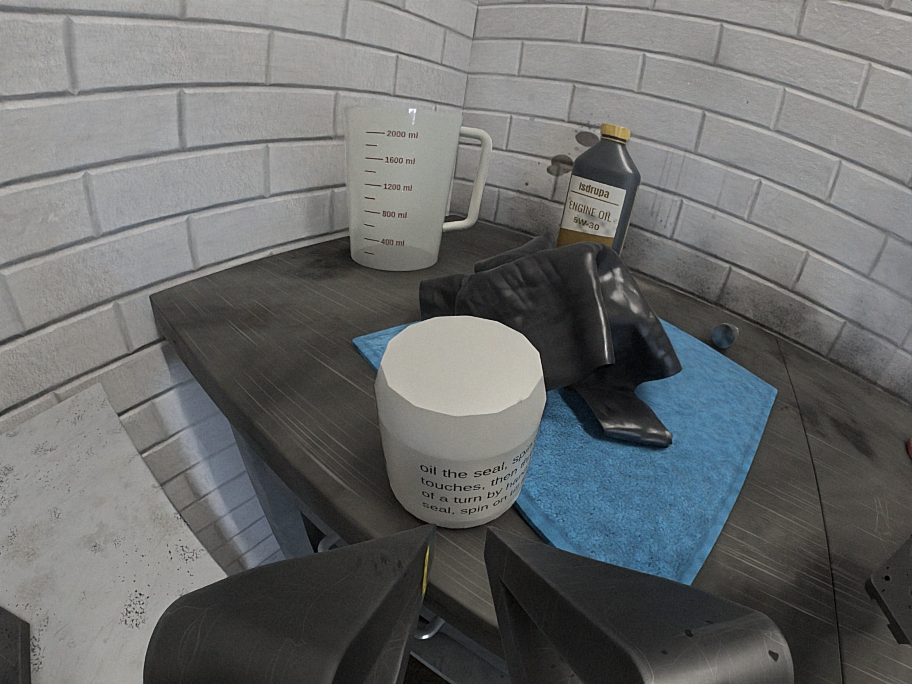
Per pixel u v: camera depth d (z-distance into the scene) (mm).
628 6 418
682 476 219
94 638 122
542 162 630
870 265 360
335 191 532
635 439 235
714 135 443
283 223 483
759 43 338
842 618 125
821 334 444
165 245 352
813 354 461
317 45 381
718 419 276
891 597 88
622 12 429
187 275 392
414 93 557
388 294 401
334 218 555
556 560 63
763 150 407
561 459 225
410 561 60
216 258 418
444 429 135
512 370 147
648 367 268
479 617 144
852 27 252
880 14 223
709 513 193
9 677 83
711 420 274
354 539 189
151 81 252
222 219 402
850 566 154
